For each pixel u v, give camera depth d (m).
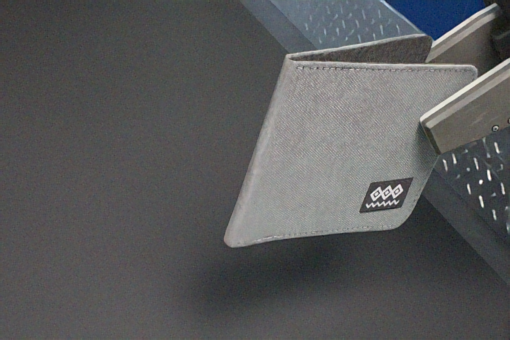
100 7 0.826
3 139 0.629
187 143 0.631
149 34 0.780
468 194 1.883
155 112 0.666
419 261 0.527
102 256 0.524
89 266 0.516
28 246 0.530
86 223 0.550
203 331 0.474
